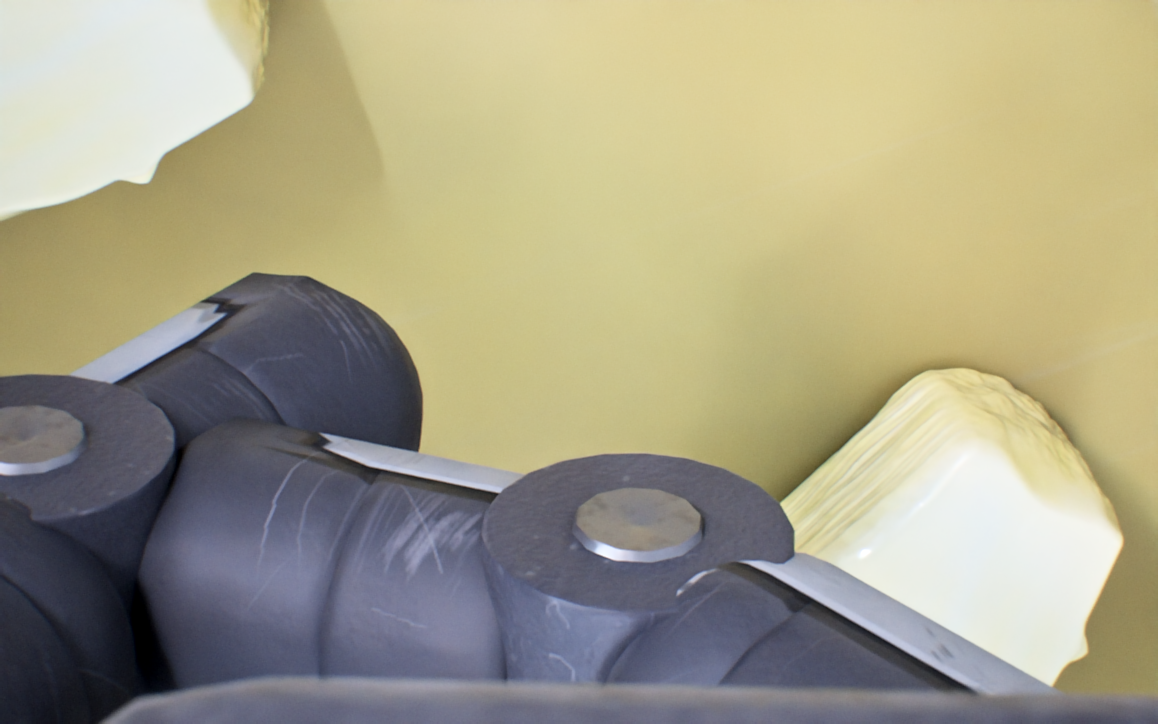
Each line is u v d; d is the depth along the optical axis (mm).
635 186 305
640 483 172
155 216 300
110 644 167
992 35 306
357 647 168
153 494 172
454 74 300
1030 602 298
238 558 170
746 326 310
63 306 301
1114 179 312
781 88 305
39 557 165
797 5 303
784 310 310
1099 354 316
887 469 301
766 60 304
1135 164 312
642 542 166
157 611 172
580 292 307
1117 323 316
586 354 309
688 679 158
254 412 182
